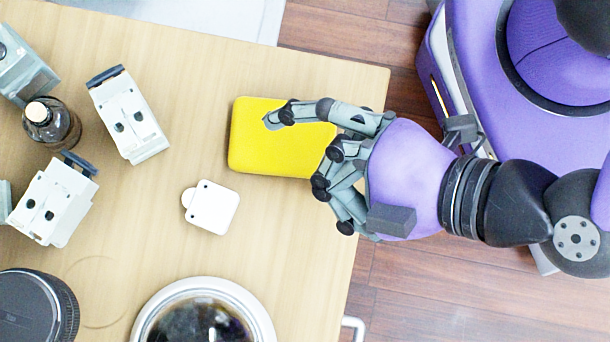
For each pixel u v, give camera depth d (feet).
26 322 3.002
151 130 3.169
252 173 3.412
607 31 3.297
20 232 3.399
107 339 3.361
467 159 2.822
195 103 3.438
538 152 3.928
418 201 2.820
